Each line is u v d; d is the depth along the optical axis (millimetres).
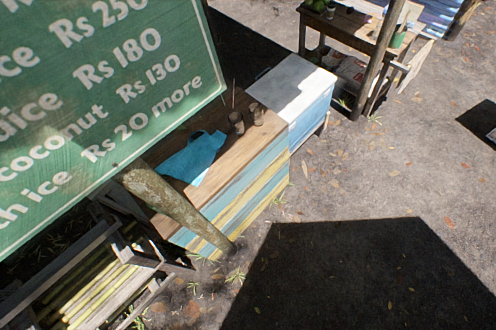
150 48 433
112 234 1056
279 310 1562
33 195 426
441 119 2245
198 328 1536
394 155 2083
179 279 1684
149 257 1143
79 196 496
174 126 582
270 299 1596
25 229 451
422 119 2257
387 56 1734
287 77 1663
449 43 2761
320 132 2148
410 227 1776
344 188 1957
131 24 388
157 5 401
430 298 1550
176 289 1655
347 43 1915
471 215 1796
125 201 1844
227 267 1704
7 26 290
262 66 2746
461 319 1487
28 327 978
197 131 1220
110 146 484
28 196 421
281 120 1226
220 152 1149
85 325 1118
